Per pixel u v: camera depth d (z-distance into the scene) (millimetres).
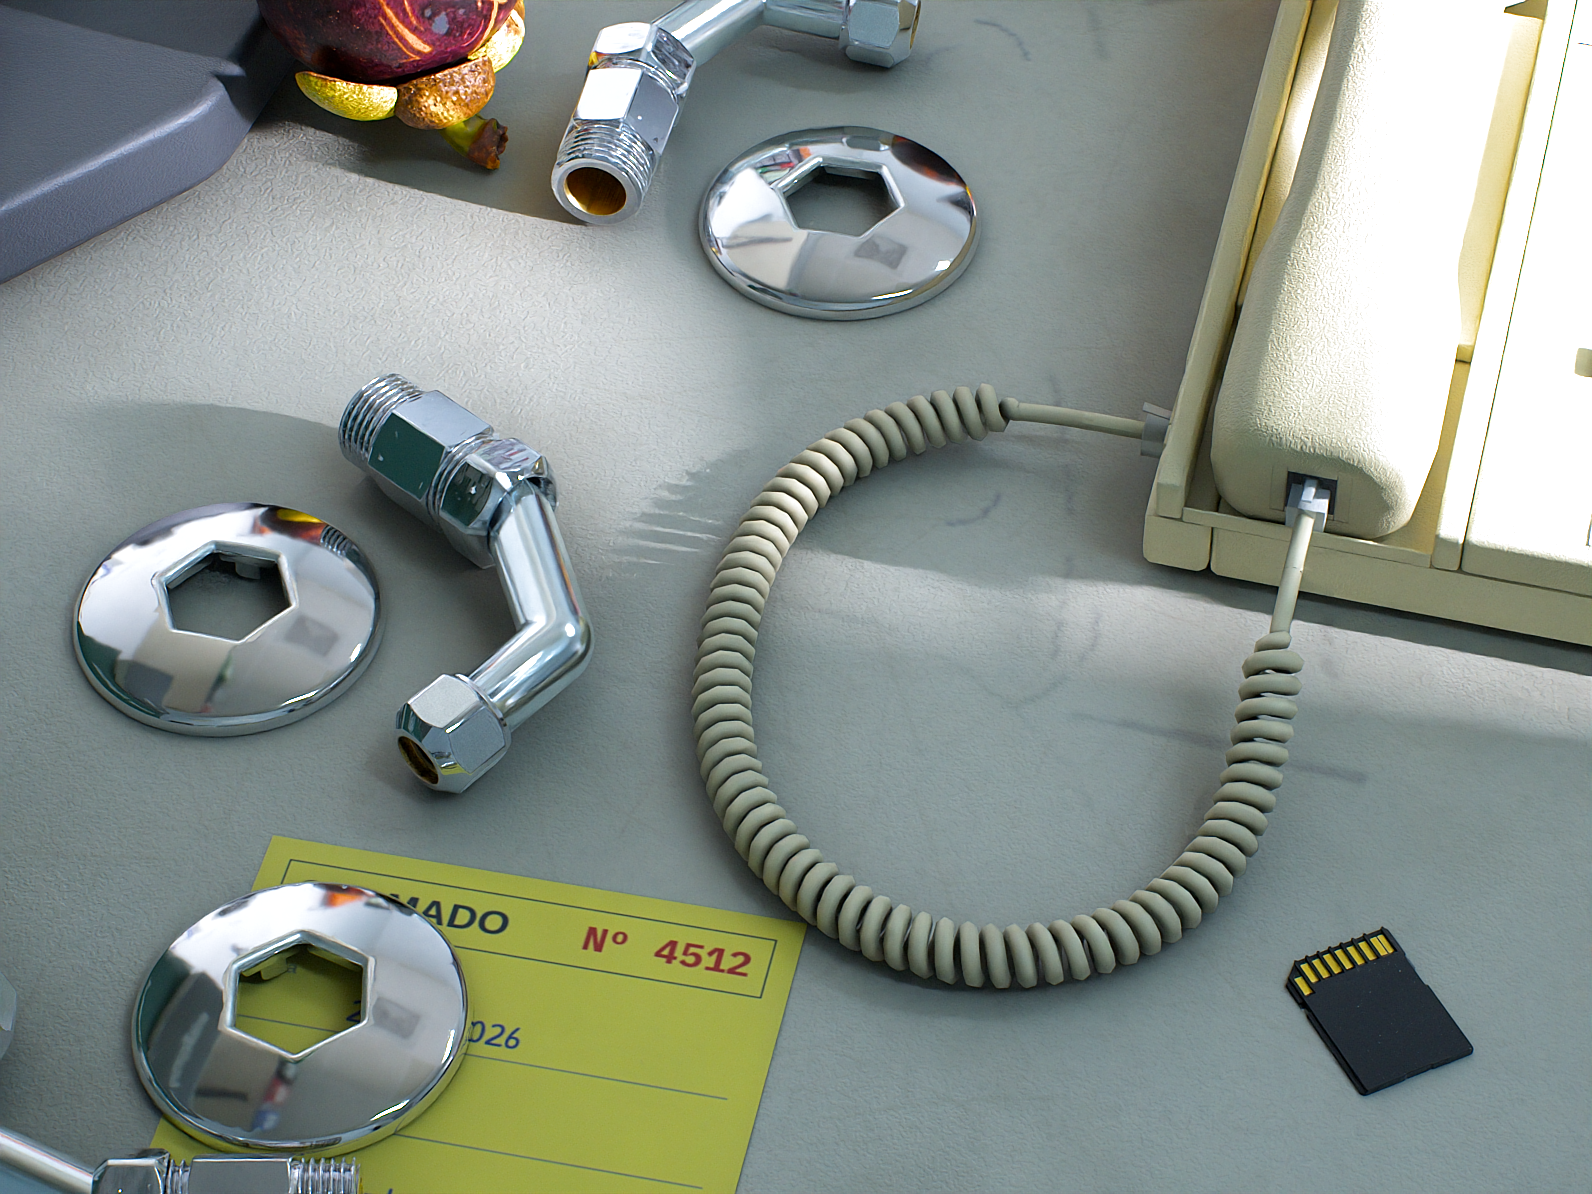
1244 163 862
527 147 927
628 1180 727
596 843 782
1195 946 766
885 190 908
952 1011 755
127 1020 752
